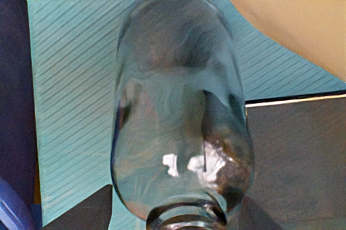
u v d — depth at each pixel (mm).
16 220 400
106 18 219
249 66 235
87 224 152
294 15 94
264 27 111
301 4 90
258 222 160
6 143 433
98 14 217
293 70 237
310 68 237
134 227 294
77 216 155
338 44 87
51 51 227
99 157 263
